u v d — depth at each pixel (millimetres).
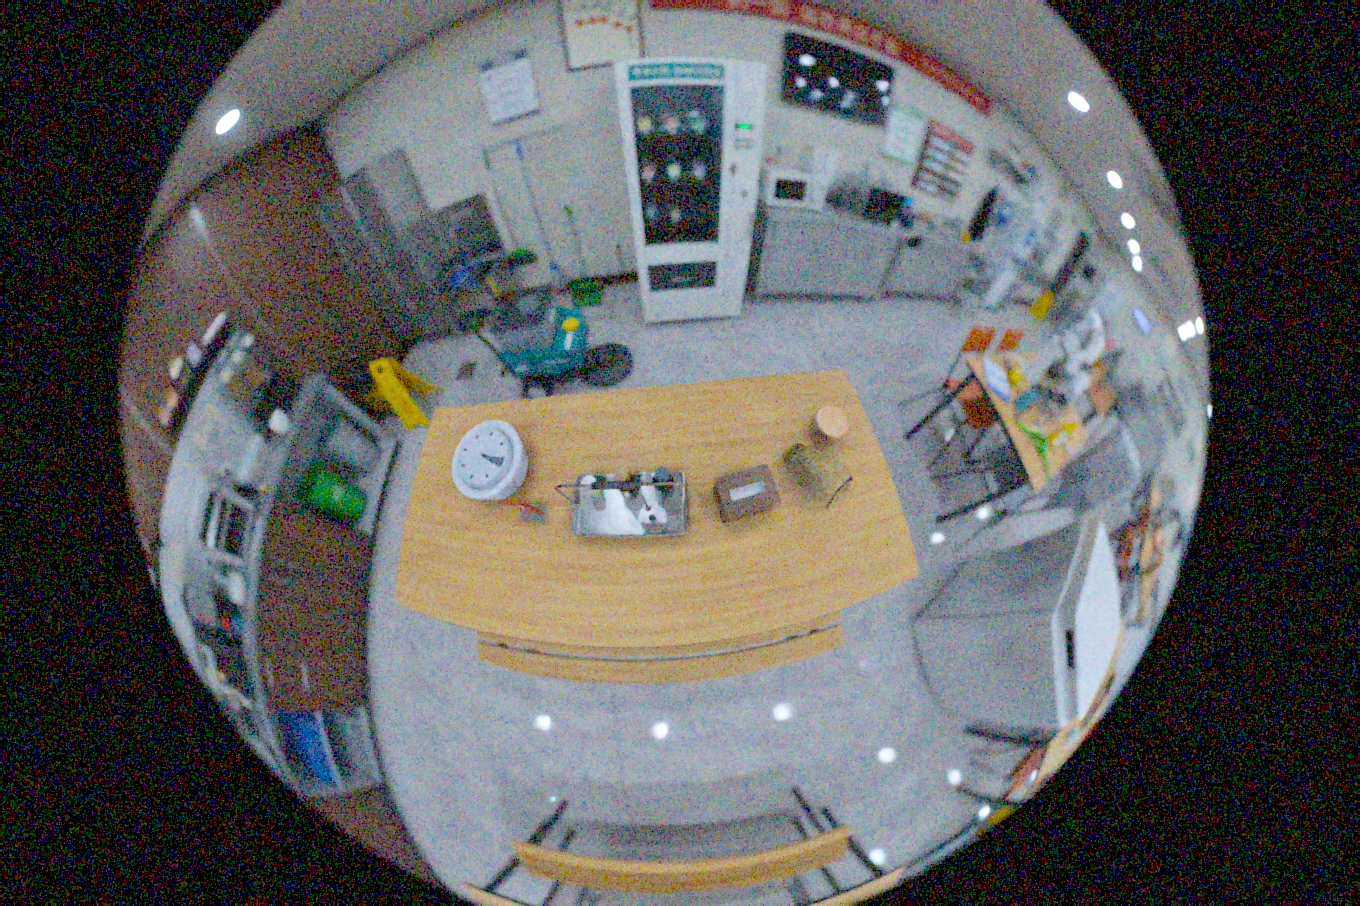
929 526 1158
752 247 2072
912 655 750
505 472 683
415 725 517
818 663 864
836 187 1835
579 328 1660
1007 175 1153
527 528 679
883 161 1552
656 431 842
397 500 1407
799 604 532
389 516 1332
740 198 1397
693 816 369
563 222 2040
